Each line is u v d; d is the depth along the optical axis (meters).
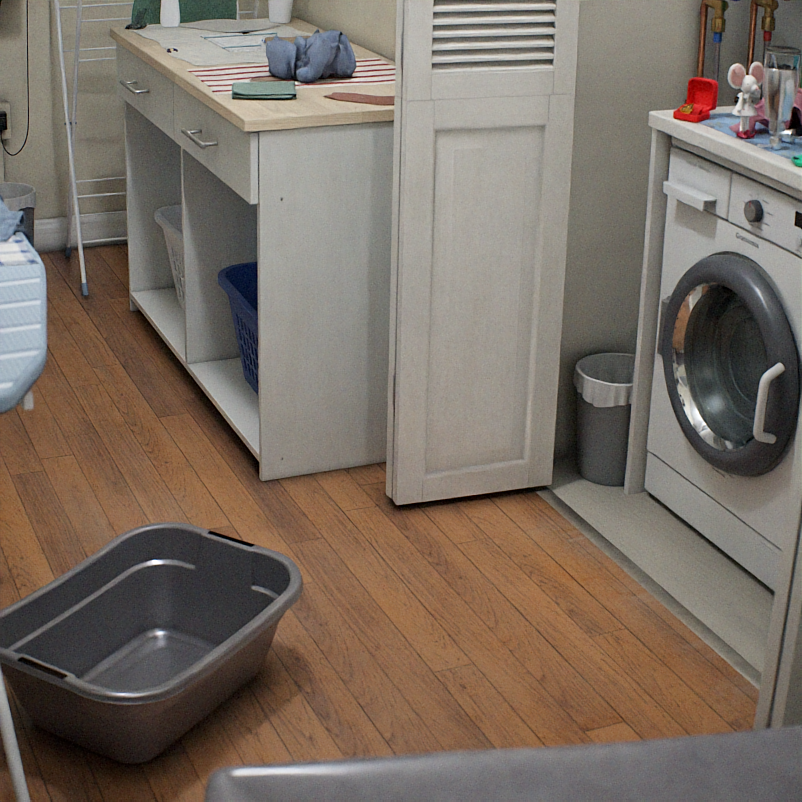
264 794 1.369
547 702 2.759
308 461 3.620
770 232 2.975
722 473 3.231
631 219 3.603
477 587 3.150
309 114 3.341
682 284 3.212
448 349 3.368
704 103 3.234
